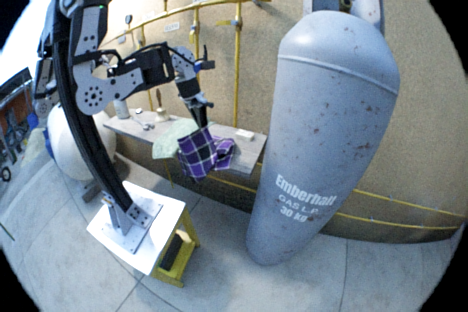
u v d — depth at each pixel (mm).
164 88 767
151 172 1366
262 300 553
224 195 1048
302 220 359
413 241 468
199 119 403
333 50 161
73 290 302
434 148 250
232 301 556
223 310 509
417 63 186
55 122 657
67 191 995
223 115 711
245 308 518
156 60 240
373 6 132
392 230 568
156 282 602
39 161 1272
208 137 444
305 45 193
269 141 382
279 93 298
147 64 232
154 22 558
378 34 123
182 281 636
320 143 243
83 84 141
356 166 236
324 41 166
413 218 436
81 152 289
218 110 708
